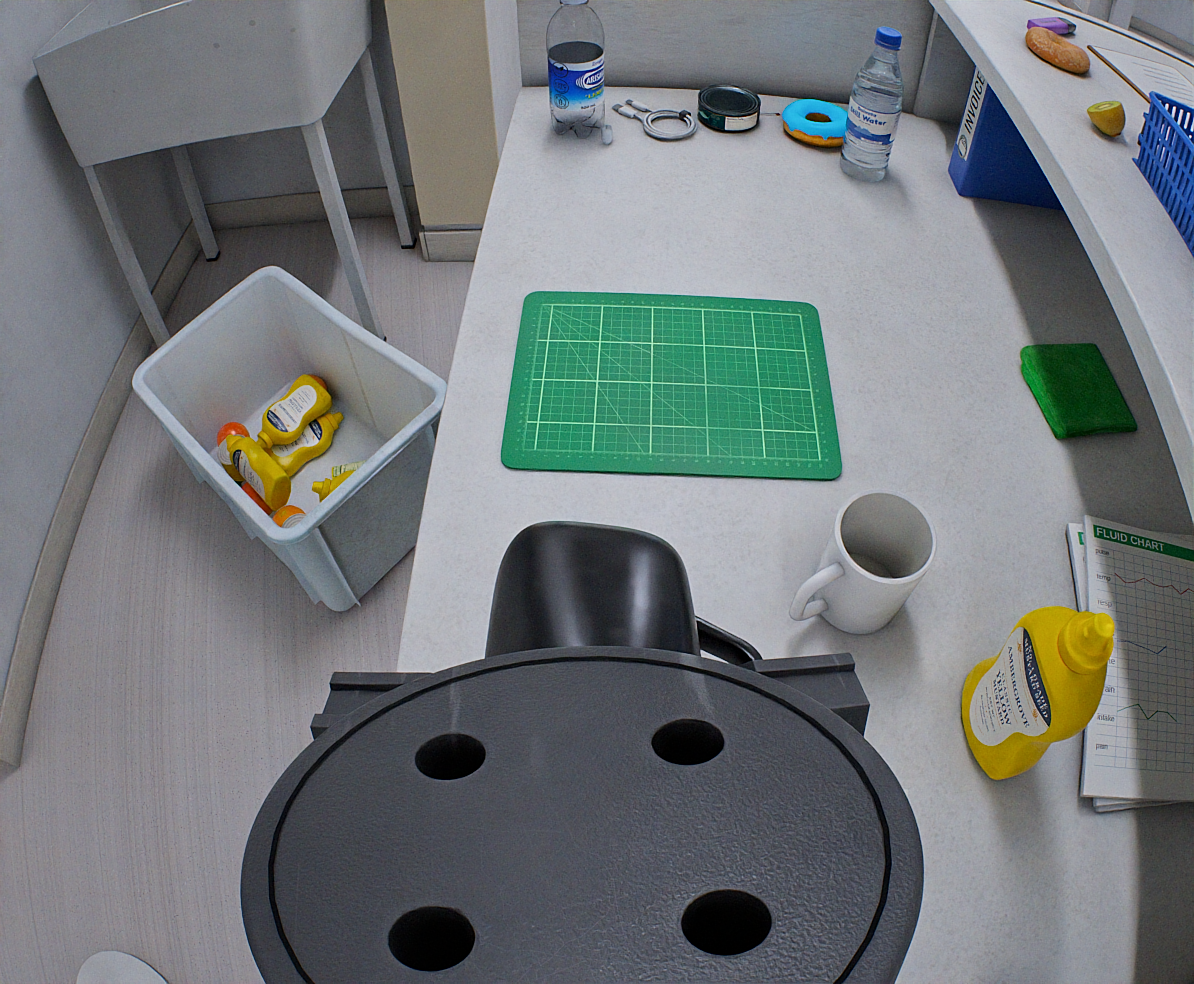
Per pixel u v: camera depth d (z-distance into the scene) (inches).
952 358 32.05
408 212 79.53
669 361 31.50
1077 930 19.52
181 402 62.10
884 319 33.14
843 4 38.02
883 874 2.36
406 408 60.64
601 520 27.89
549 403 30.39
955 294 34.19
